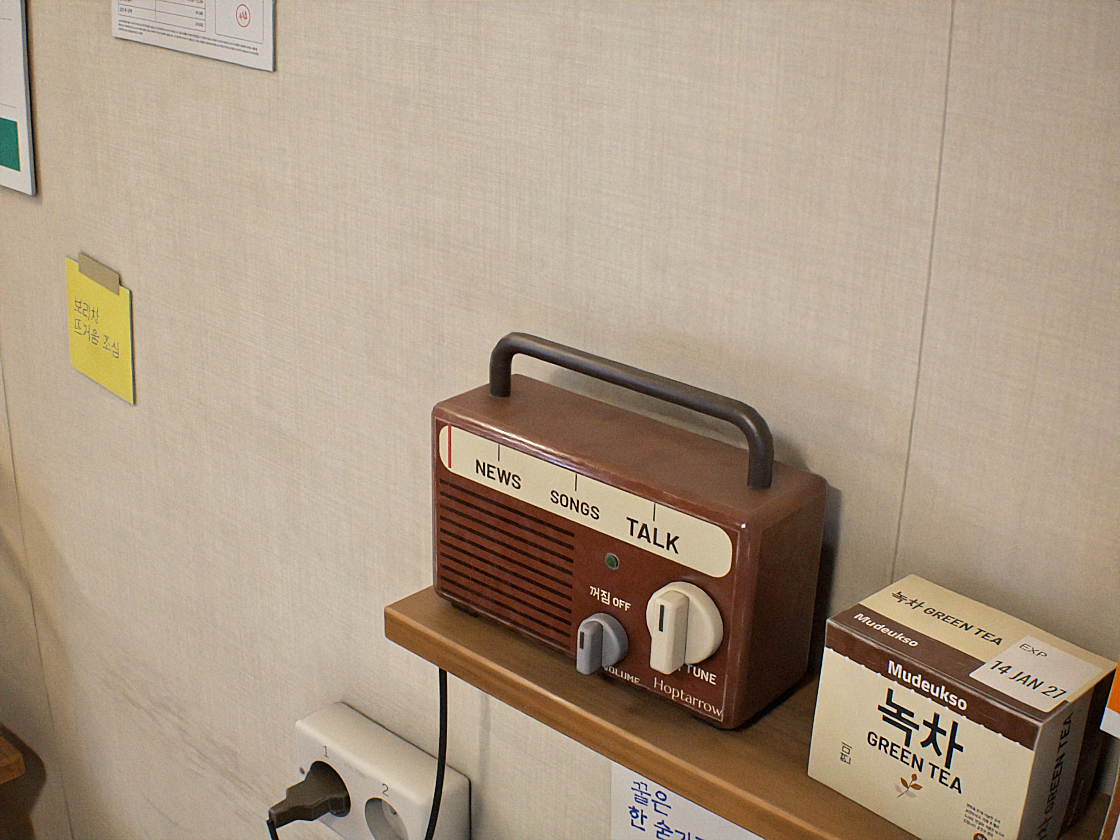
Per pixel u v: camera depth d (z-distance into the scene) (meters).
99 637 1.185
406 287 0.807
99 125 0.979
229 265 0.915
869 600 0.589
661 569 0.622
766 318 0.650
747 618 0.604
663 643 0.605
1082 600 0.578
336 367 0.867
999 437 0.586
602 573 0.645
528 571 0.675
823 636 0.675
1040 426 0.572
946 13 0.551
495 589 0.694
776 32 0.606
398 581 0.882
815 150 0.610
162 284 0.974
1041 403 0.569
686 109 0.649
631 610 0.640
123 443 1.067
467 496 0.688
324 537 0.922
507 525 0.676
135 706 1.175
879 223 0.598
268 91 0.844
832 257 0.618
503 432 0.664
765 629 0.617
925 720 0.548
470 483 0.684
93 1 0.948
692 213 0.662
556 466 0.646
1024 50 0.533
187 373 0.981
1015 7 0.530
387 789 0.881
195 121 0.901
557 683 0.667
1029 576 0.592
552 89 0.698
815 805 0.586
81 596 1.187
